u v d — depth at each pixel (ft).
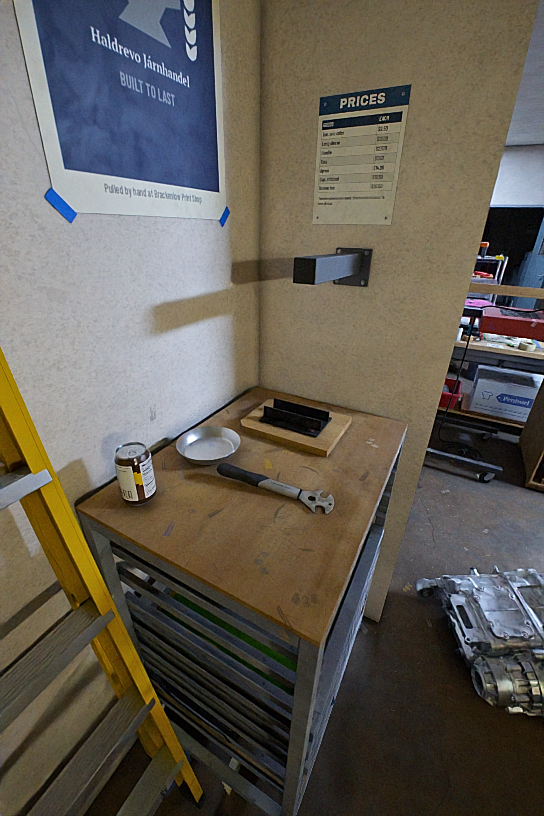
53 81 1.576
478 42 2.168
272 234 3.343
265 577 1.745
